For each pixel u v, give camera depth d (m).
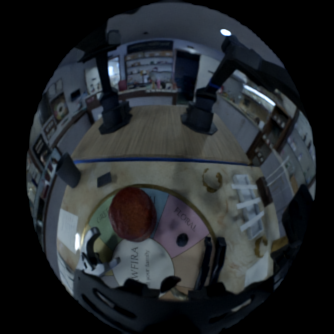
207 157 0.291
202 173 0.254
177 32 0.759
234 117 1.649
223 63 0.104
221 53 1.318
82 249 0.074
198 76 2.257
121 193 0.139
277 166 0.669
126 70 1.865
